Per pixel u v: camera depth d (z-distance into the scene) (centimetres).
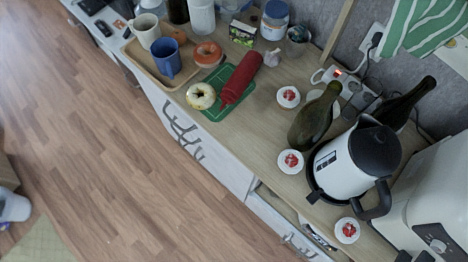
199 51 77.1
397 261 53.5
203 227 141.7
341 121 74.4
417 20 33.4
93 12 142.9
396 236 54.0
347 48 78.0
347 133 52.3
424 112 71.2
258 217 144.2
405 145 71.6
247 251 136.8
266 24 78.7
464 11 29.8
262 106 76.0
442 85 60.4
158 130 164.0
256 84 78.9
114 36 137.4
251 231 141.1
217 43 78.7
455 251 37.7
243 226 142.2
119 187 149.5
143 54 82.9
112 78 179.1
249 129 73.2
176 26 87.9
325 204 65.3
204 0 72.6
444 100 62.8
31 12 210.5
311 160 68.0
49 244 133.8
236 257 135.5
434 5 30.4
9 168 144.4
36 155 155.9
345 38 75.7
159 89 83.3
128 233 139.2
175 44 74.4
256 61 75.9
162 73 78.0
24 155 155.6
